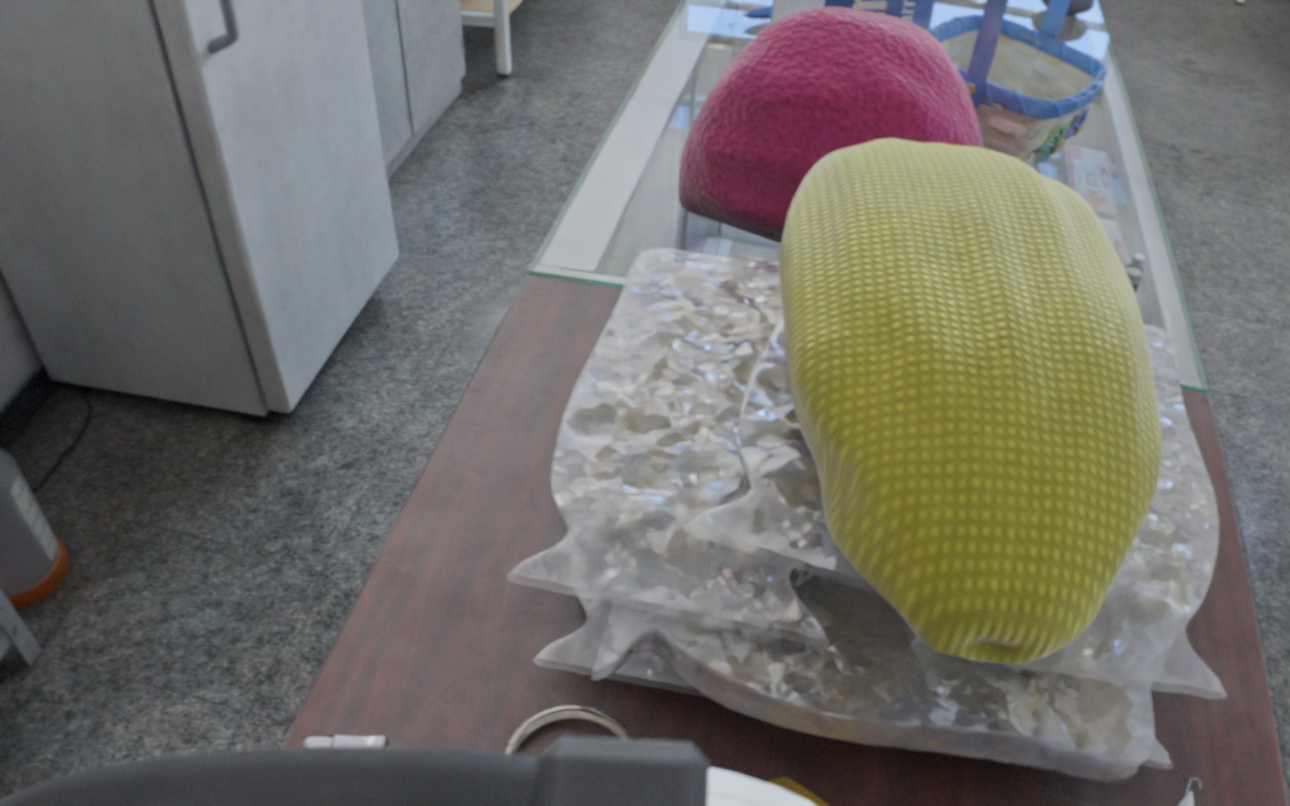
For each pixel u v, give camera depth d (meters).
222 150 1.551
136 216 1.676
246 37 1.536
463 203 2.590
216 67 1.479
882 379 0.430
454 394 2.098
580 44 3.278
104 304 1.854
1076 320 0.440
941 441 0.413
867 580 0.434
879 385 0.429
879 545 0.420
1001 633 0.413
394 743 0.544
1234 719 0.560
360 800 0.072
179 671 1.639
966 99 0.753
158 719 1.578
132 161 1.589
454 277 2.370
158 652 1.663
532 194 2.621
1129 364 0.434
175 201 1.634
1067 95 0.945
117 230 1.708
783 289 0.504
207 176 1.582
